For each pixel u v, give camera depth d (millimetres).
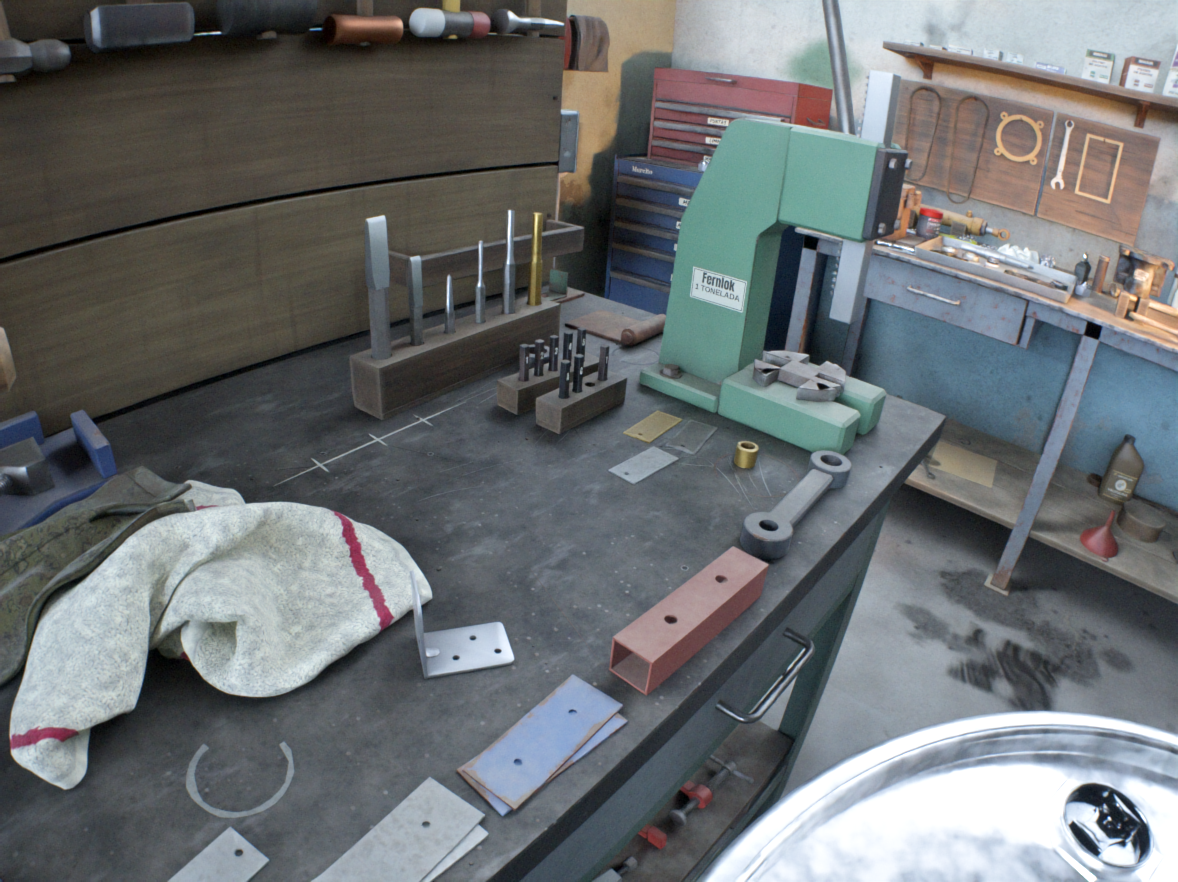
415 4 812
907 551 2109
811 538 611
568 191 2598
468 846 344
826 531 621
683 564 570
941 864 380
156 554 448
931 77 2115
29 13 498
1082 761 443
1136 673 1630
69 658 374
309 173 808
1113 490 1982
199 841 324
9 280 579
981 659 1698
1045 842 386
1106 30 1690
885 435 796
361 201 882
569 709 430
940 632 1789
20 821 309
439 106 911
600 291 2973
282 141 763
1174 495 2020
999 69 1798
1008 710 1540
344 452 688
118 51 573
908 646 1741
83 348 670
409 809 359
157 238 693
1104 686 1595
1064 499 2001
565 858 489
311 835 340
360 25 735
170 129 654
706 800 1025
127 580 416
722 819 1022
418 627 433
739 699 680
